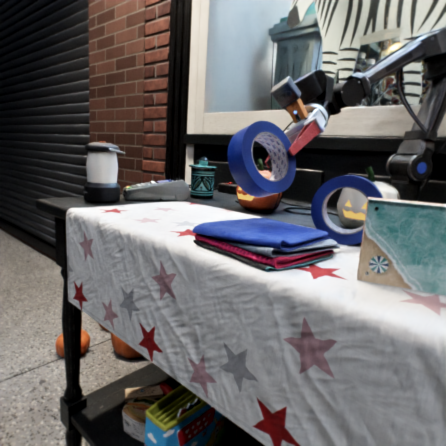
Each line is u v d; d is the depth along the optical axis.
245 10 1.606
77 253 0.735
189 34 1.545
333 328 0.354
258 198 0.854
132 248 0.592
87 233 0.696
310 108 0.699
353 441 0.351
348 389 0.349
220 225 0.528
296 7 1.426
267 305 0.408
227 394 0.468
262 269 0.426
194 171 1.054
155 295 0.559
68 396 0.968
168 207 0.867
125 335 0.636
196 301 0.493
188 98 1.510
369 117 1.010
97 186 0.860
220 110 1.598
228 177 1.382
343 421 0.356
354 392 0.345
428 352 0.297
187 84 1.585
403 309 0.345
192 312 0.501
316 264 0.476
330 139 1.075
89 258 0.701
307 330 0.374
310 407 0.382
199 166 1.036
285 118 1.197
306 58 1.541
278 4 1.776
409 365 0.308
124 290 0.622
